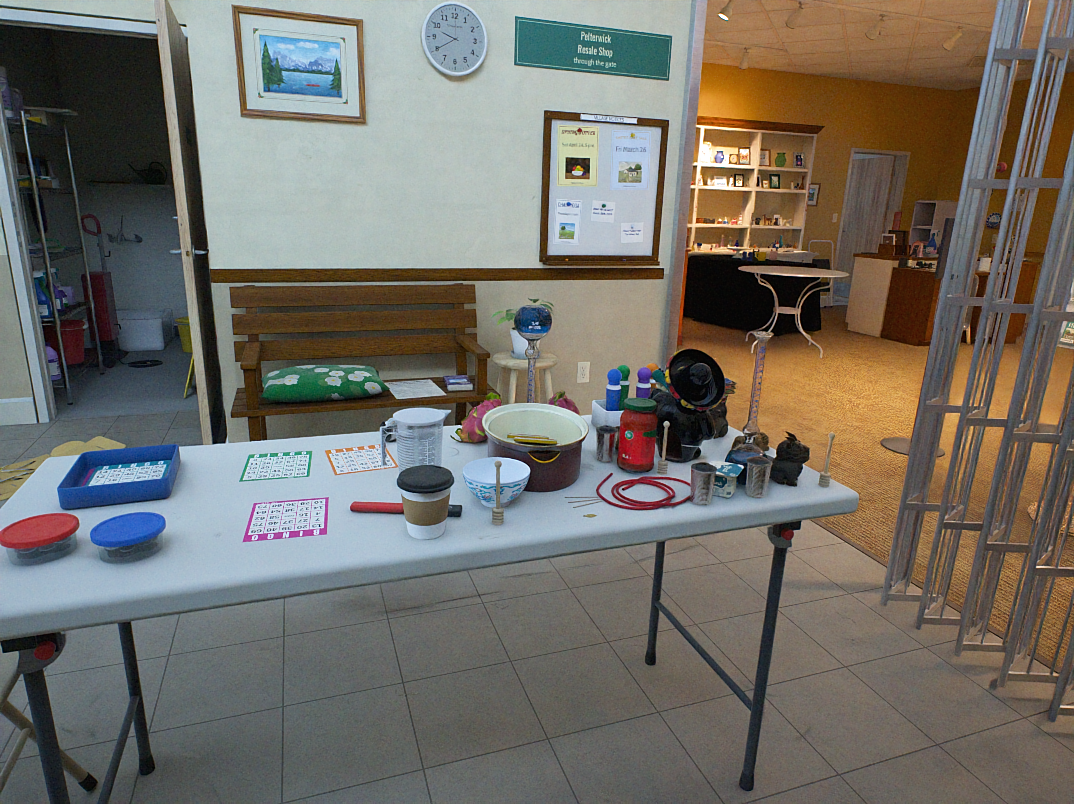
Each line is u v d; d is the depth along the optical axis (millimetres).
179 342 5917
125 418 3889
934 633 2115
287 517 1126
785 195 8774
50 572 943
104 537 964
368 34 2846
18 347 3645
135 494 1156
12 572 940
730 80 8106
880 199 9660
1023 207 1817
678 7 3248
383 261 3115
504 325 3393
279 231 2937
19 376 3683
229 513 1134
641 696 1803
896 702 1810
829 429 4081
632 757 1602
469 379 3174
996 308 1810
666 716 1735
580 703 1771
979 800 1513
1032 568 1737
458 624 2086
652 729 1690
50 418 3800
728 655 1980
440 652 1954
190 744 1600
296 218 2946
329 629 2043
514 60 3063
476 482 1145
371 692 1787
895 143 9135
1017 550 1865
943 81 8654
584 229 3385
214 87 2716
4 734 1613
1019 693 1859
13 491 2901
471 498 1220
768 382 5160
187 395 4369
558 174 3265
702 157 8151
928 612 2110
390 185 3036
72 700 1727
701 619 2150
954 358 1978
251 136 2805
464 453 1438
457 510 1144
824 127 8705
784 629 2112
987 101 1931
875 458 3619
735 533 2730
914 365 5903
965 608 1921
